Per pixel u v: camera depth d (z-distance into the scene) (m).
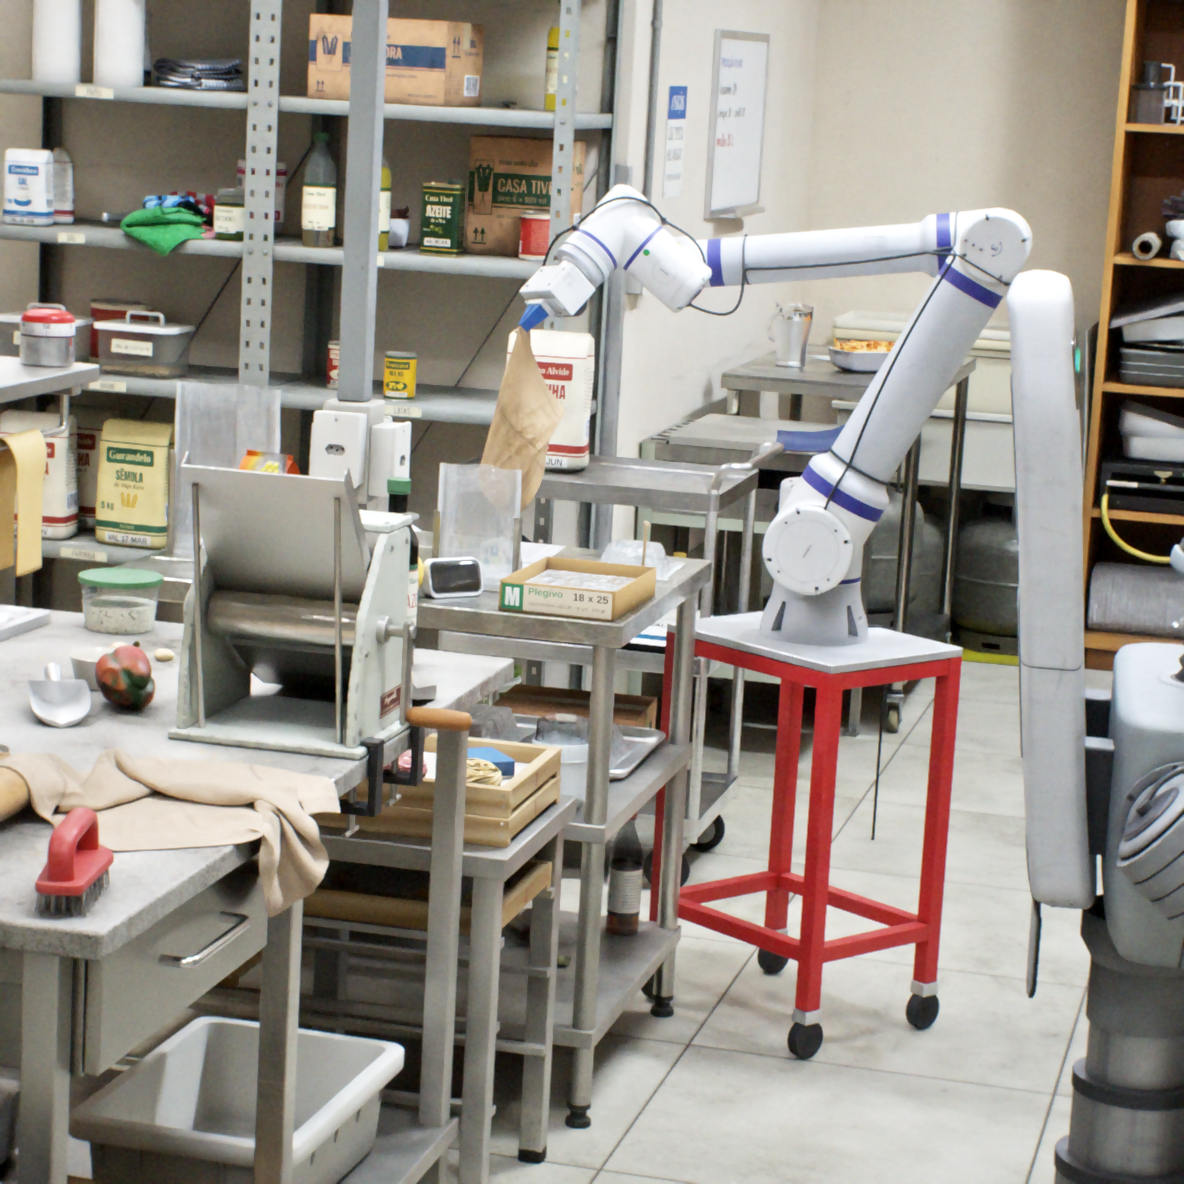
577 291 5.166
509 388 5.188
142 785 3.375
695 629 5.453
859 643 5.452
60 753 3.574
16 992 2.987
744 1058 5.366
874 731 8.077
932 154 9.412
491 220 6.997
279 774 3.519
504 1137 4.910
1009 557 9.142
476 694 4.097
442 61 6.763
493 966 4.392
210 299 7.451
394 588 3.720
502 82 7.180
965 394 8.819
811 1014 5.360
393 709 3.764
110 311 7.312
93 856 3.007
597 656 4.832
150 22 7.243
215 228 7.006
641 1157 4.856
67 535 7.232
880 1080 5.291
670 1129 4.990
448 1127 4.353
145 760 3.461
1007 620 9.175
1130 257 8.883
